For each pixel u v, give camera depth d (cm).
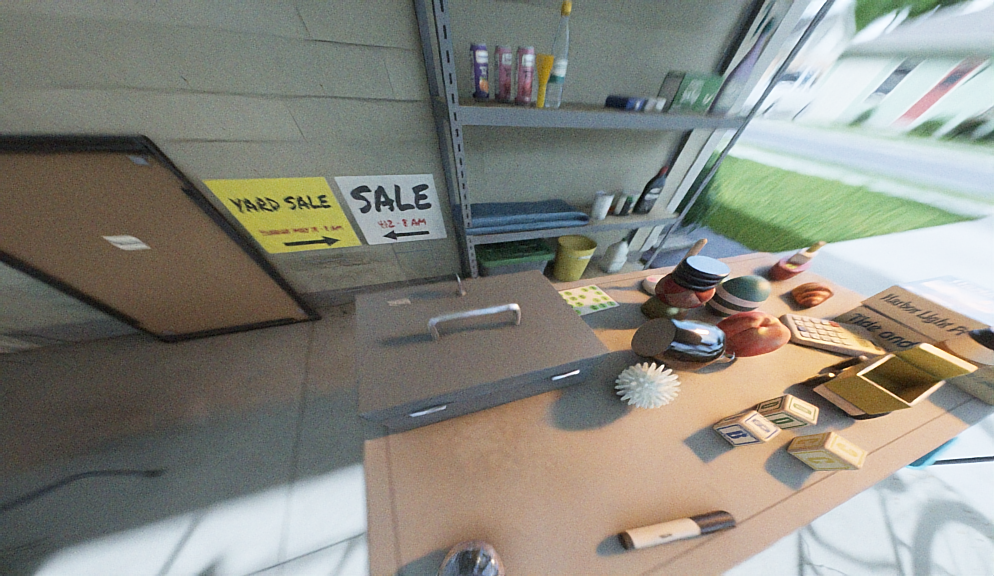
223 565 71.3
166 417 98.4
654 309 42.0
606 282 50.5
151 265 97.1
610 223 124.4
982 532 87.7
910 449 29.9
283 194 94.2
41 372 108.3
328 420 101.2
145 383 107.6
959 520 89.8
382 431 27.8
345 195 100.4
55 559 70.2
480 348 25.0
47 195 75.7
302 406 105.4
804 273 57.7
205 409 101.4
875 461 28.7
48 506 78.0
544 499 24.3
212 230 94.5
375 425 28.2
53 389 103.4
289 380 112.5
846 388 30.0
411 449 26.7
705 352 28.6
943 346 32.3
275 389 109.1
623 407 31.5
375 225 112.5
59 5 54.9
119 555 71.5
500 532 22.3
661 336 28.8
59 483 65.3
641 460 27.3
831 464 25.8
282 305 126.8
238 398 105.4
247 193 90.8
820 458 26.3
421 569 20.4
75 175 74.4
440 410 25.1
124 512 78.0
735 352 35.5
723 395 33.6
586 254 140.7
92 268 92.3
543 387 29.5
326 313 142.8
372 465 25.4
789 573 77.2
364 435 27.4
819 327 41.8
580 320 28.7
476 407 28.2
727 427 28.4
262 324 129.8
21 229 79.4
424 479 24.8
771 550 80.8
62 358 113.4
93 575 68.6
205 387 107.9
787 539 83.1
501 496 24.2
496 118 74.1
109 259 91.8
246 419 99.6
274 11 63.1
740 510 24.6
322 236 109.2
